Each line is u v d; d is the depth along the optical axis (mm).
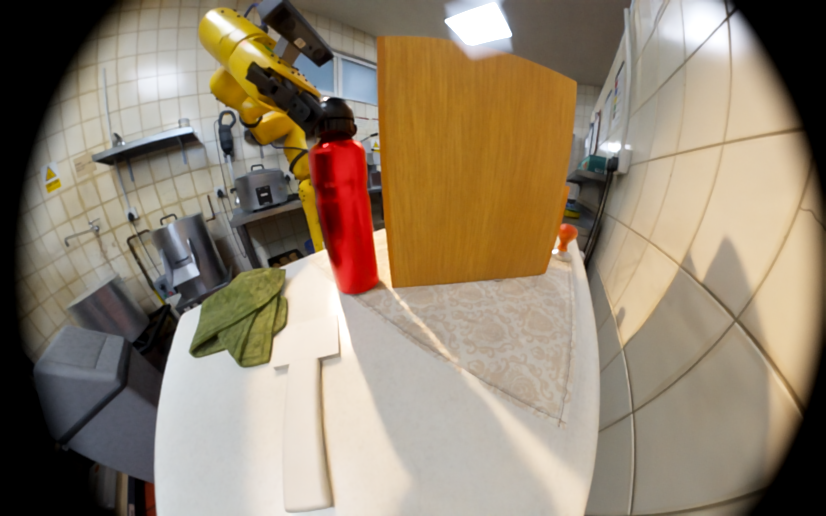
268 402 110
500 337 183
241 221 793
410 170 187
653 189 228
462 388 137
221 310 176
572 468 67
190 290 684
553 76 132
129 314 344
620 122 397
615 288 362
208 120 644
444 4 780
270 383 126
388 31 1158
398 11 869
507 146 181
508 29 966
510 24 912
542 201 223
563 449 80
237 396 105
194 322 170
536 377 137
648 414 109
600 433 179
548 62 1367
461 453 92
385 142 168
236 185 806
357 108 1581
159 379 308
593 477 126
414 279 263
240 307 186
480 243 246
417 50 117
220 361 131
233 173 930
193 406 80
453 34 1216
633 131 305
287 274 305
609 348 293
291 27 78
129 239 407
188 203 755
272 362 146
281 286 240
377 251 387
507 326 196
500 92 147
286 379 133
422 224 222
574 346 159
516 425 104
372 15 887
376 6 776
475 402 125
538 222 240
